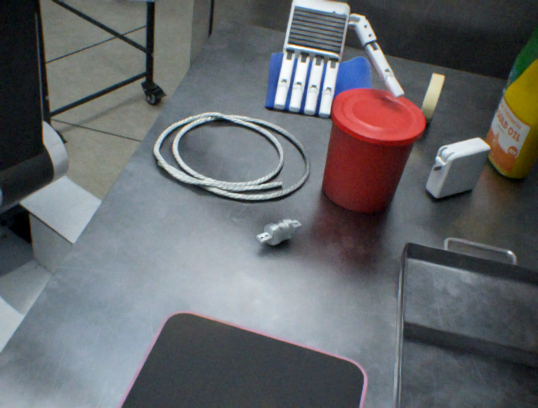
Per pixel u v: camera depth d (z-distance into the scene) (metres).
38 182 1.427
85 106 2.726
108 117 2.692
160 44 3.174
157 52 3.116
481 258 0.928
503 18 1.421
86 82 2.854
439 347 0.838
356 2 1.461
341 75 1.294
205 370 0.766
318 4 0.980
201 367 0.769
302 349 0.806
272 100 1.201
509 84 1.215
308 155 1.093
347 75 1.288
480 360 0.832
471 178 1.068
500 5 1.407
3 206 1.413
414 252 0.941
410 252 0.943
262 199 1.001
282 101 0.933
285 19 1.515
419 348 0.832
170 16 3.391
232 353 0.788
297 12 0.971
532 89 1.057
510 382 0.813
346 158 0.964
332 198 1.021
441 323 0.867
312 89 0.948
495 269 0.935
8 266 1.768
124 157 2.519
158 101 2.778
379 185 0.981
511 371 0.826
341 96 0.989
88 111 2.704
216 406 0.735
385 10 1.458
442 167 1.023
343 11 0.979
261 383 0.763
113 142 2.577
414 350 0.829
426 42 1.481
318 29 0.967
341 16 0.973
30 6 1.206
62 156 1.449
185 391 0.743
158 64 3.040
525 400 0.797
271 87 1.230
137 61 3.034
